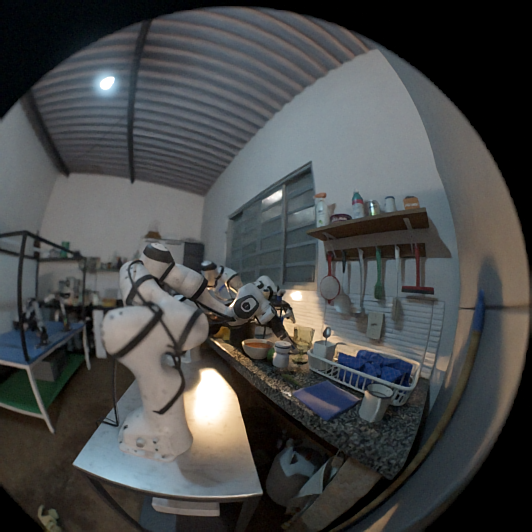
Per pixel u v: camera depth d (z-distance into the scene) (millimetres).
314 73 502
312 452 680
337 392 436
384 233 597
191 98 1008
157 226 3109
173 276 630
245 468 305
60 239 2175
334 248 879
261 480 775
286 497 503
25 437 389
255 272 1707
